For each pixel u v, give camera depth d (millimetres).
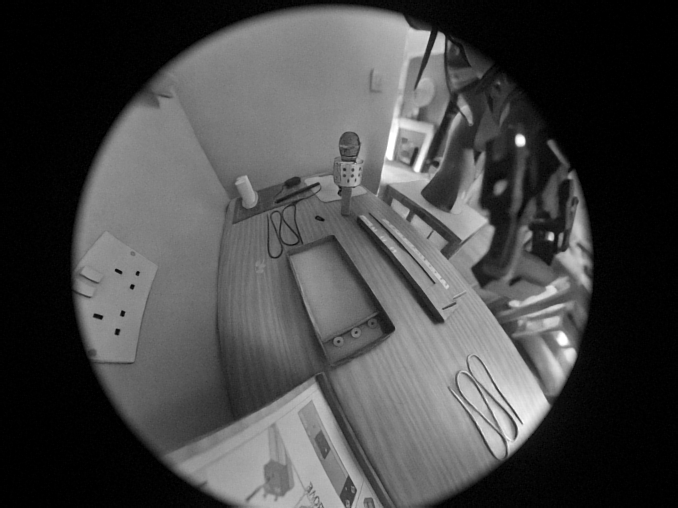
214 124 299
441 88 1262
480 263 88
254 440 65
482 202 64
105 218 64
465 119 236
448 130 1816
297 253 321
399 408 149
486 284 78
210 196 367
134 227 104
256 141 421
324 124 470
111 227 72
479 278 86
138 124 89
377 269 296
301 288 270
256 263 311
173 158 193
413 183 653
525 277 59
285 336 221
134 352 66
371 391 168
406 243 311
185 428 73
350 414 150
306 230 371
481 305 230
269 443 70
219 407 134
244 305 252
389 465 98
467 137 287
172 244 178
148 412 51
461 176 379
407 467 93
